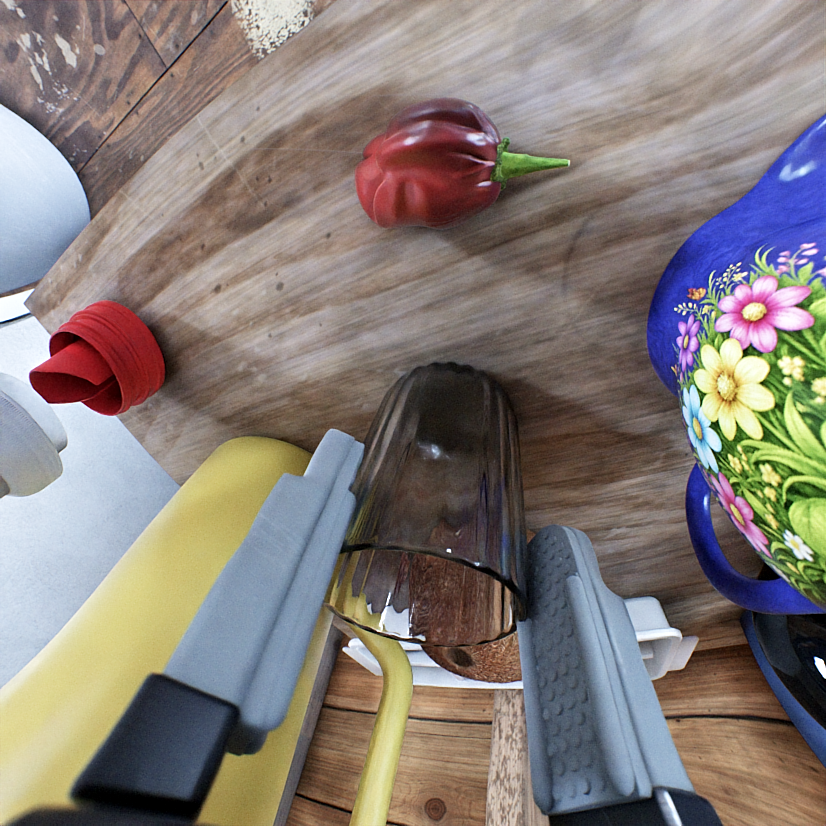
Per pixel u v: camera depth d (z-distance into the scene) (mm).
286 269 148
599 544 226
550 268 131
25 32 676
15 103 758
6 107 767
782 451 62
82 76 698
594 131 100
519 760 315
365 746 501
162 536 148
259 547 58
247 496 172
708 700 372
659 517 202
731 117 88
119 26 636
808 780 305
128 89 700
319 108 108
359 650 318
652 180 105
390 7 87
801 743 319
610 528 214
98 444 846
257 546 58
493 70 94
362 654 321
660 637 221
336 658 661
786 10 77
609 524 212
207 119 113
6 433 105
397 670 146
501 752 328
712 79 84
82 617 115
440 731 486
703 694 379
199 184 129
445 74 97
